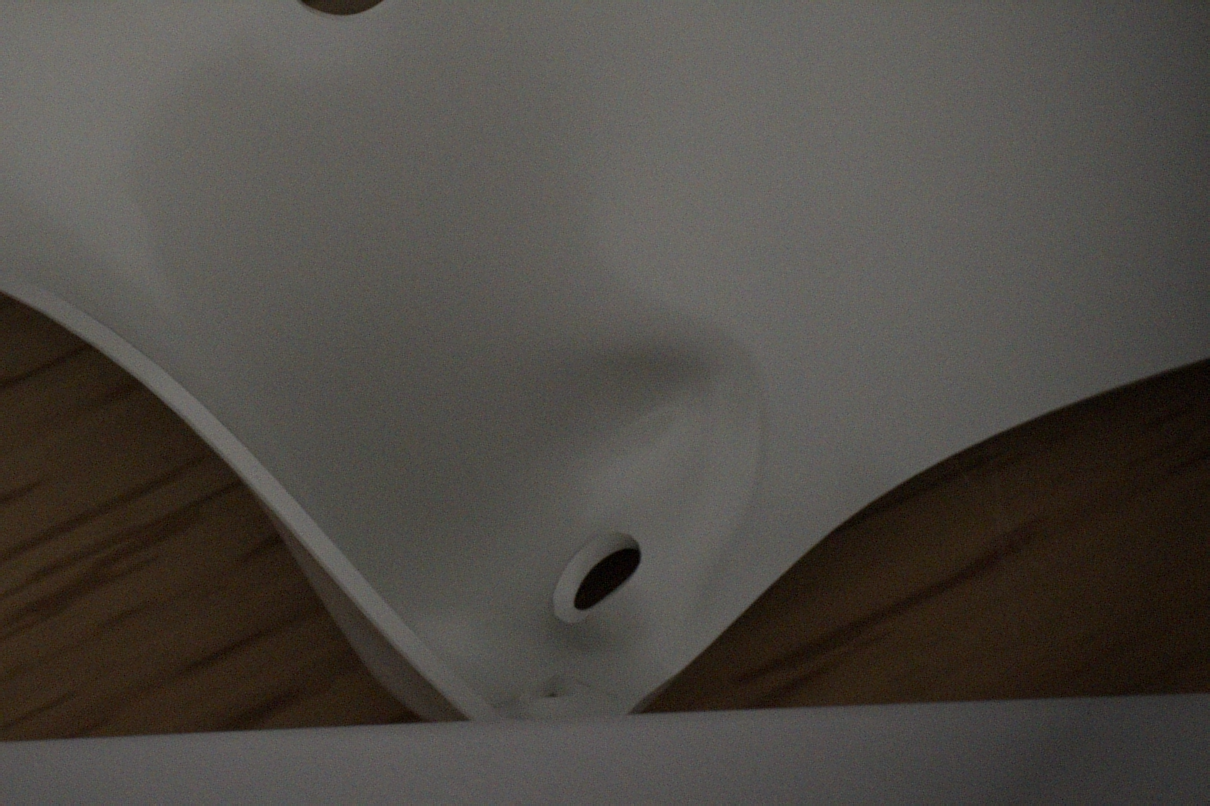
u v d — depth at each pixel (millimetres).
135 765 55
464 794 52
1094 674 197
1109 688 197
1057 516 197
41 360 200
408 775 53
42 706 200
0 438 200
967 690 197
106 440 200
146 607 200
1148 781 51
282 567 199
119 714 200
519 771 53
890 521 198
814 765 53
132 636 200
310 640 199
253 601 199
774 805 51
